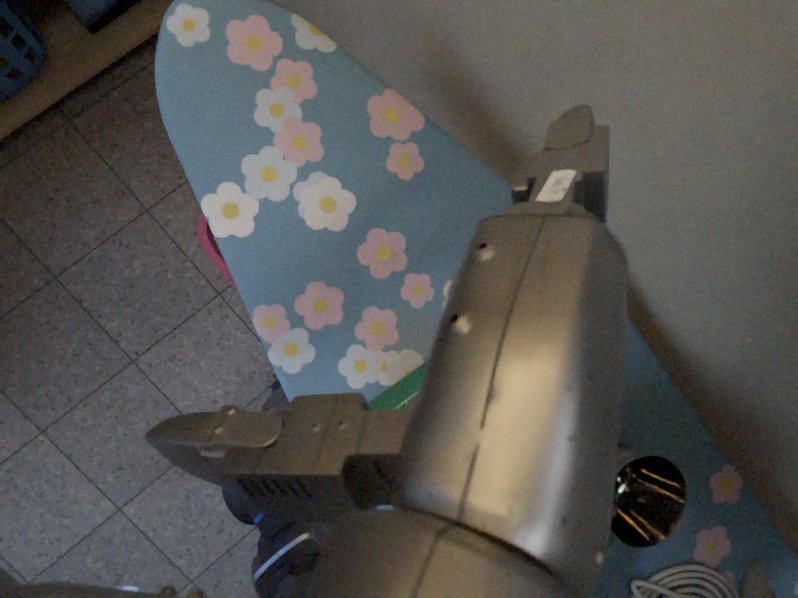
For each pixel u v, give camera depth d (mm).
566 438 73
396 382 435
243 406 1244
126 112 1159
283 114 405
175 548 1230
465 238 440
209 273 1212
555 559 68
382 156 423
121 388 1187
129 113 1160
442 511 74
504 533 69
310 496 108
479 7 409
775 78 253
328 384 424
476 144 583
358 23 627
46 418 1160
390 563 64
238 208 403
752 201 315
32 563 1170
